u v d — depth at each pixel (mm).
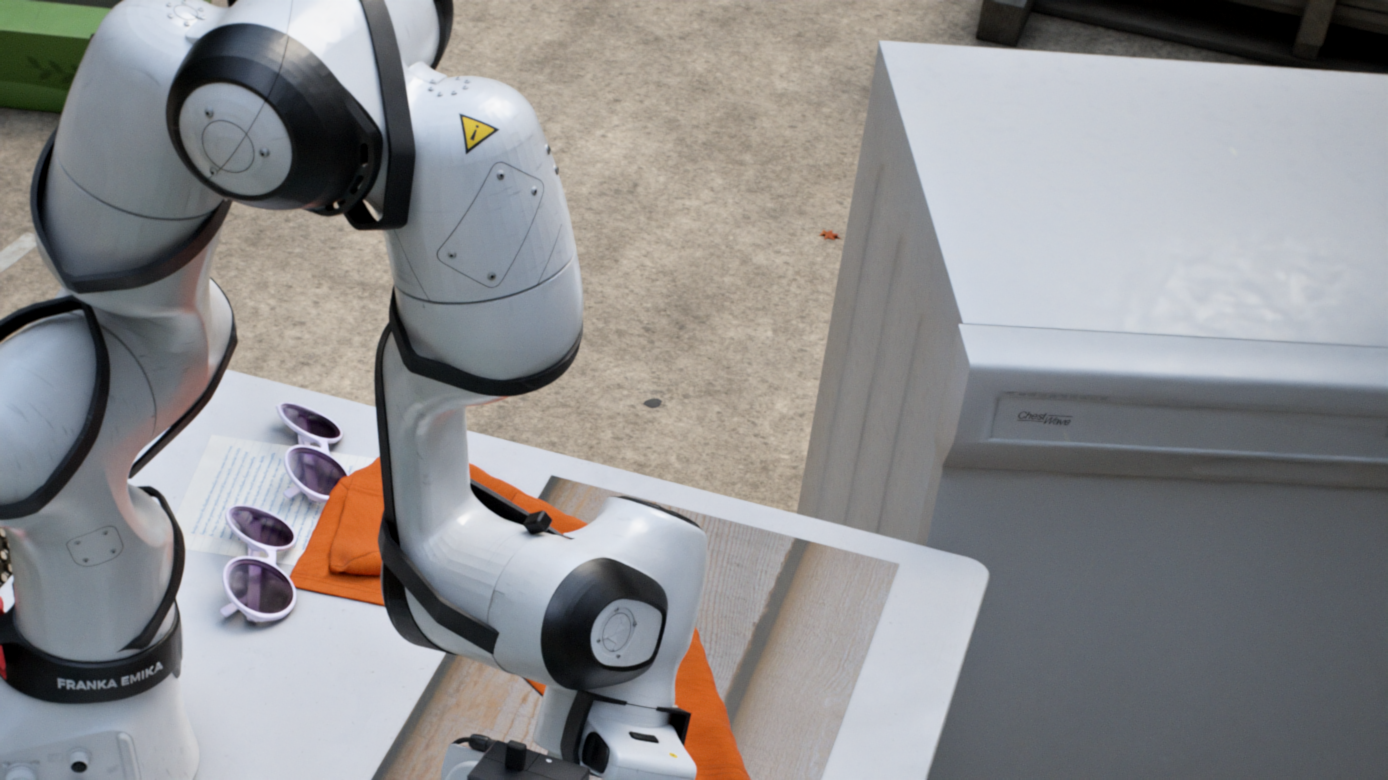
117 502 1615
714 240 4032
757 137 4334
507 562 1583
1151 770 2502
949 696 1994
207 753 1855
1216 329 2234
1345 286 2320
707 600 2061
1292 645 2407
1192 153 2508
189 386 1643
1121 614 2372
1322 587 2363
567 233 1437
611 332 3776
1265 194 2452
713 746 1896
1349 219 2427
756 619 2047
